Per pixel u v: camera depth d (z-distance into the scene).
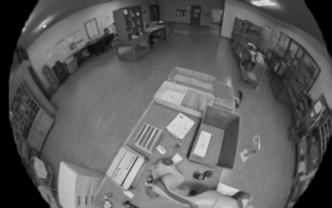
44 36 1.185
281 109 1.934
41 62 1.606
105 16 4.192
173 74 1.516
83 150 1.408
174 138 0.952
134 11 2.563
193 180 0.677
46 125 1.325
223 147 0.811
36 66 1.339
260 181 0.923
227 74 2.918
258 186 0.865
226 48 4.407
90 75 3.104
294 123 1.505
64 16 1.629
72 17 2.247
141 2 6.102
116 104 2.213
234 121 0.826
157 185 0.345
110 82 2.746
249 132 1.671
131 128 1.838
